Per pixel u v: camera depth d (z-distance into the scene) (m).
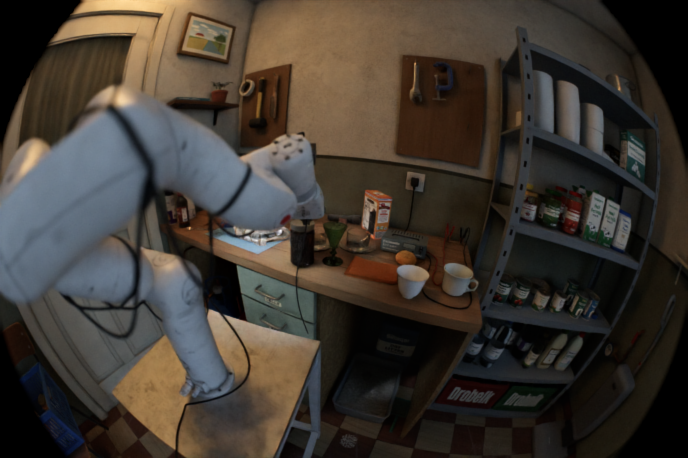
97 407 0.450
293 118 1.162
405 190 1.071
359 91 0.985
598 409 0.318
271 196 0.285
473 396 0.916
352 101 1.016
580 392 0.628
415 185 1.013
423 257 0.819
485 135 0.835
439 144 0.923
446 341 0.795
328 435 0.877
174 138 0.164
